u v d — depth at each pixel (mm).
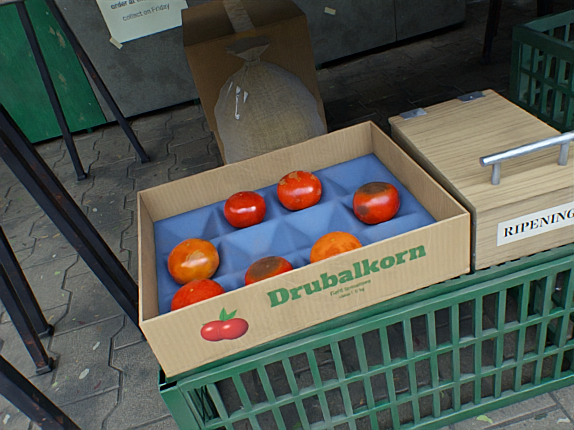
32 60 1847
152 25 1870
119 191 1609
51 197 855
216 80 1234
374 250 587
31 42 1466
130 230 1412
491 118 742
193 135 1845
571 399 781
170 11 1858
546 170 616
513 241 633
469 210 611
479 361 718
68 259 1358
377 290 623
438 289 635
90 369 1026
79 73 1904
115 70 1926
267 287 575
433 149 706
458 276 649
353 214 750
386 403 726
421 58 1987
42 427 621
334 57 2086
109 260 1059
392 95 1779
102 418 925
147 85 1980
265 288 575
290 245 710
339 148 848
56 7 1434
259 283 569
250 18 1264
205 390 848
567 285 672
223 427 859
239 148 1036
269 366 939
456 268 638
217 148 1721
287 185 780
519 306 679
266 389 650
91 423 921
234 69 1227
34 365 1068
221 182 824
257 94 1012
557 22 897
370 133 848
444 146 706
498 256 642
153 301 643
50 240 1453
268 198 822
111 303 1176
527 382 817
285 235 732
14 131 878
